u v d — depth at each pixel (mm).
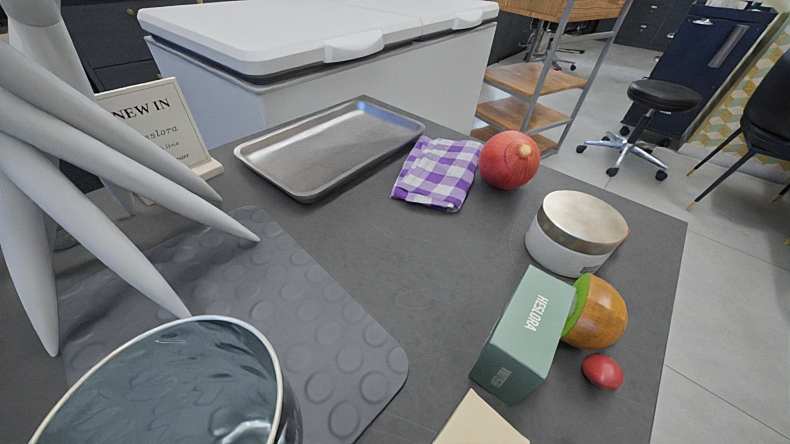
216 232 301
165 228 308
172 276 260
